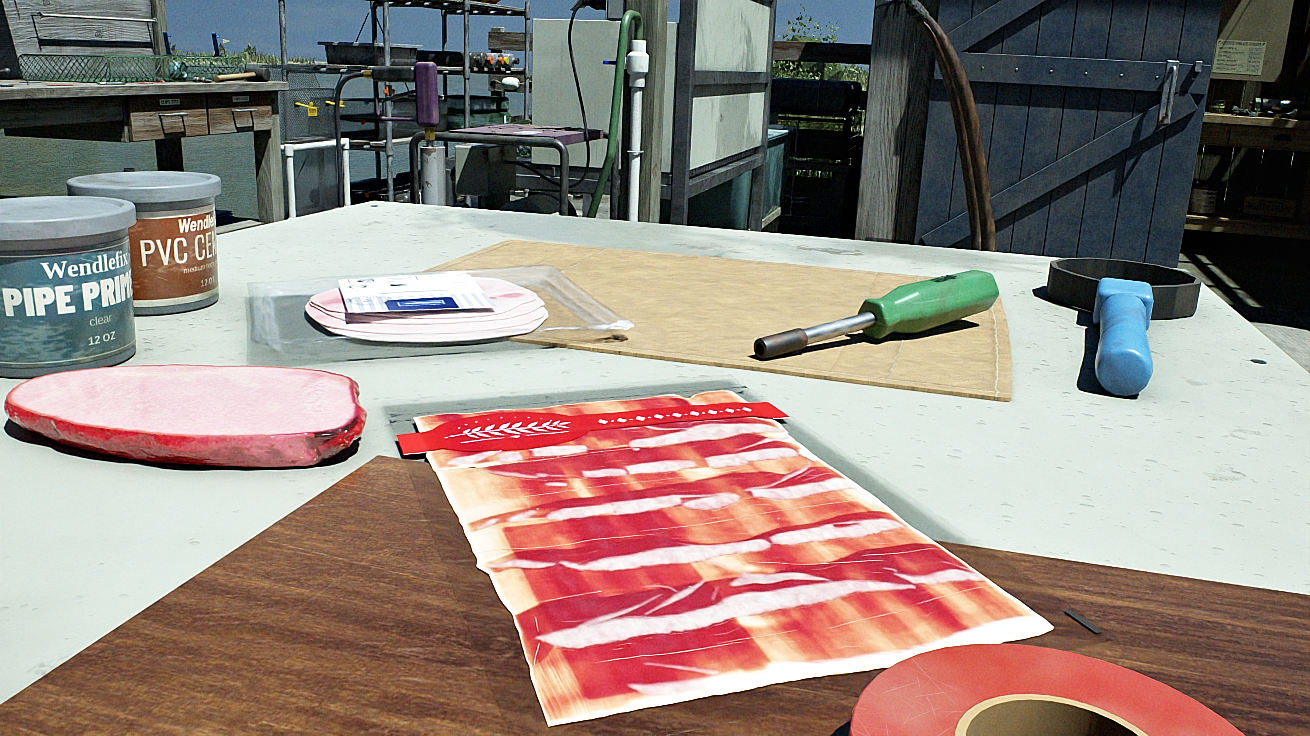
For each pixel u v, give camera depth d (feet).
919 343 1.922
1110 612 0.968
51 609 0.910
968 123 6.459
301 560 1.006
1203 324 2.211
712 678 0.831
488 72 23.687
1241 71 21.463
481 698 0.801
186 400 1.327
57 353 1.534
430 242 2.791
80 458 1.248
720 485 1.209
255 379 1.414
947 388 1.652
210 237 1.984
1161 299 2.216
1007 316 2.204
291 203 16.123
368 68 17.702
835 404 1.574
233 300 2.067
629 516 1.120
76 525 1.073
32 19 13.010
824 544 1.075
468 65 20.513
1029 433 1.479
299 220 3.074
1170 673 0.868
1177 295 2.227
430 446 1.307
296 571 0.984
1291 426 1.555
